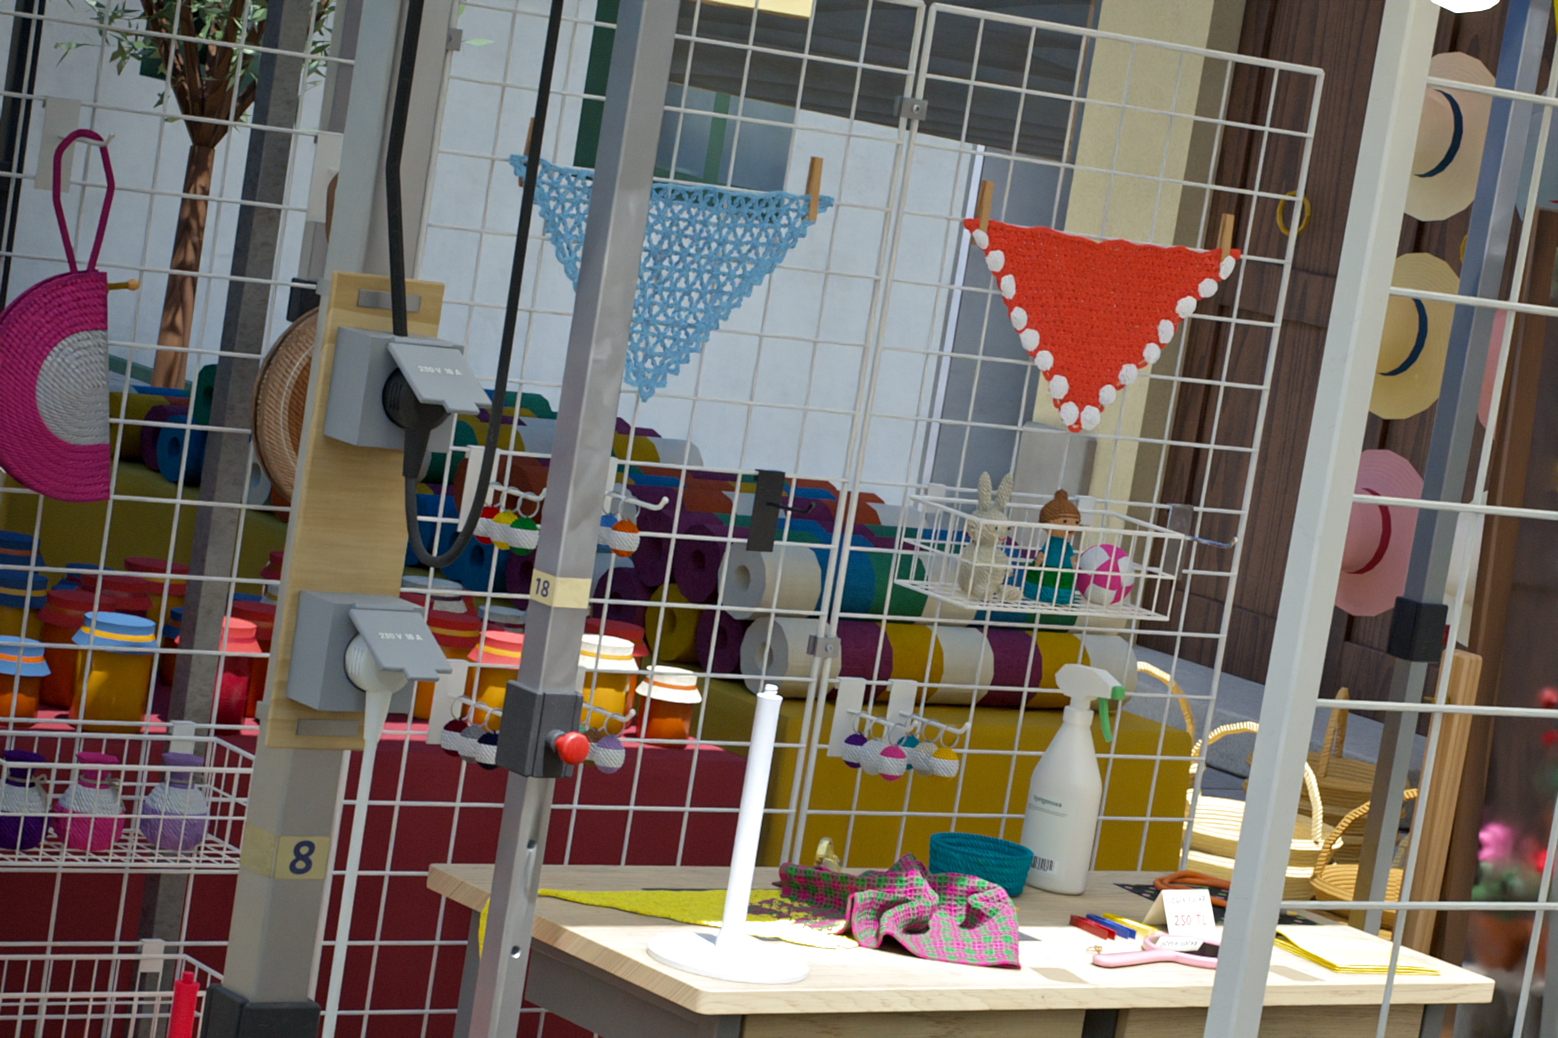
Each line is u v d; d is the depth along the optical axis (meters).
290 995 2.811
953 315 8.948
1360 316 2.147
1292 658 2.172
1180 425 11.154
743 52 7.338
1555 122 8.696
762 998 4.399
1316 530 2.162
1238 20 11.027
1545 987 5.579
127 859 4.567
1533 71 6.003
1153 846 6.501
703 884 4.859
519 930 4.197
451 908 5.395
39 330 4.301
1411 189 9.100
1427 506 2.212
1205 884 5.342
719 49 7.388
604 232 4.093
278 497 7.125
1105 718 5.120
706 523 6.377
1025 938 4.857
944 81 6.948
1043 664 6.424
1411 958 5.079
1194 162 11.036
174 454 7.368
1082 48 5.122
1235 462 11.029
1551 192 8.716
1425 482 6.090
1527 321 5.377
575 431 4.117
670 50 4.086
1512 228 10.355
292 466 4.506
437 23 2.726
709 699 6.175
